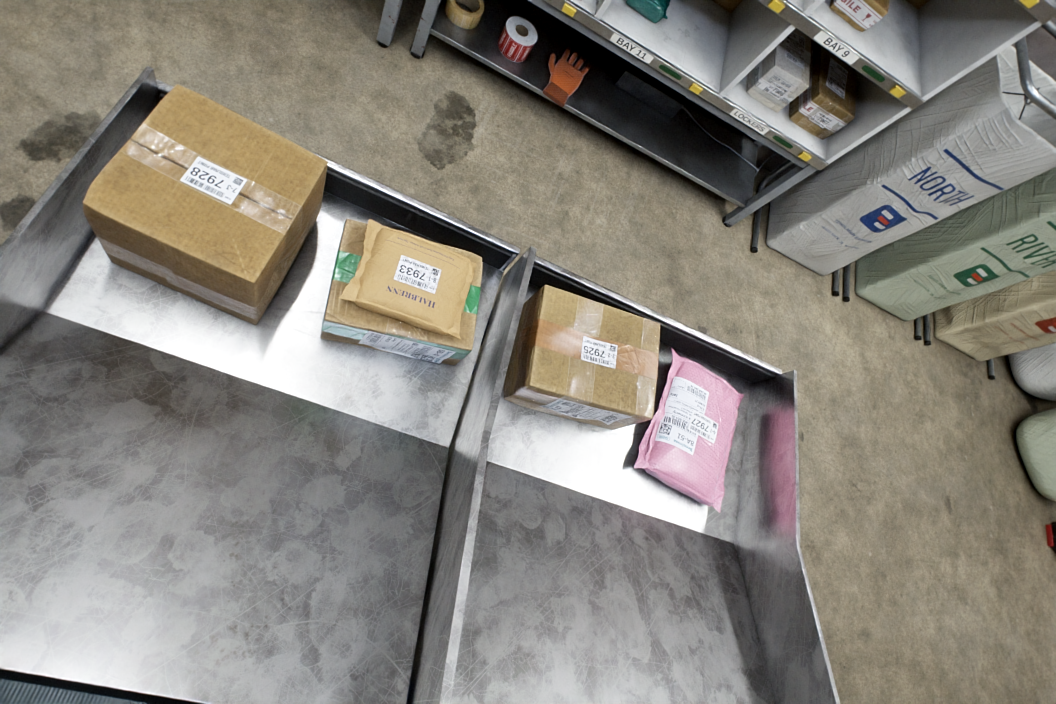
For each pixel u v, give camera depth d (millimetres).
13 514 562
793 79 1643
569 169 1937
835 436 2102
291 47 1642
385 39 1734
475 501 691
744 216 2107
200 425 712
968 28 1471
